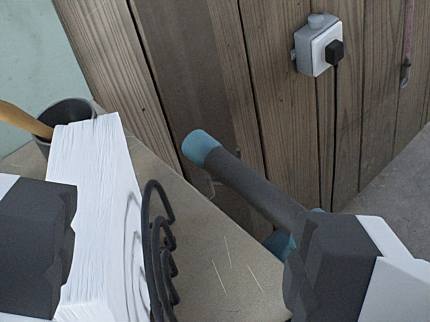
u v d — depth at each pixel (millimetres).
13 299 73
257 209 542
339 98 1169
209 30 807
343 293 72
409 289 65
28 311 73
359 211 1472
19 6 575
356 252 71
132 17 719
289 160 1144
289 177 1179
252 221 1162
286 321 397
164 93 806
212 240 499
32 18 592
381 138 1432
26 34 596
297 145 1137
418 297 64
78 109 569
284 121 1059
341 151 1298
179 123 858
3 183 79
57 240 73
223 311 441
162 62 774
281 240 1027
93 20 667
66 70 654
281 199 526
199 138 614
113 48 708
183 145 622
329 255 71
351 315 73
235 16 831
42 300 73
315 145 1191
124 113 773
